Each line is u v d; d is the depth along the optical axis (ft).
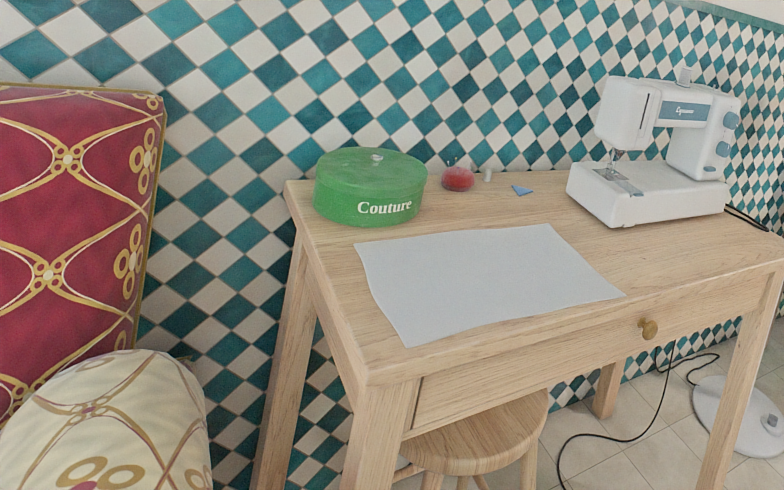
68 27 2.446
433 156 3.781
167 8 2.655
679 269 3.362
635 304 2.915
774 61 6.356
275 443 3.237
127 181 2.372
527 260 2.987
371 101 3.410
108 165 2.310
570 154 4.612
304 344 3.207
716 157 4.338
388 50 3.403
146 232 2.515
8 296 2.041
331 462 3.835
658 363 6.283
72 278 2.183
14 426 1.861
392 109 3.510
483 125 3.984
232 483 3.418
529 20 4.026
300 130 3.181
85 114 2.302
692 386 6.156
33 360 2.080
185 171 2.863
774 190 7.104
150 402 1.967
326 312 2.763
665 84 4.063
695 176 4.280
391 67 3.441
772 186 7.043
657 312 3.286
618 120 3.668
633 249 3.459
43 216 2.132
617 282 3.018
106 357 2.105
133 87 2.644
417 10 3.461
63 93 2.335
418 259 2.722
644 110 3.702
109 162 2.315
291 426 3.276
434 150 3.775
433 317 2.331
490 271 2.788
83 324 2.203
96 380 1.979
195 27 2.745
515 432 3.072
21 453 1.758
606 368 5.328
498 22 3.861
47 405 1.891
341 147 3.358
